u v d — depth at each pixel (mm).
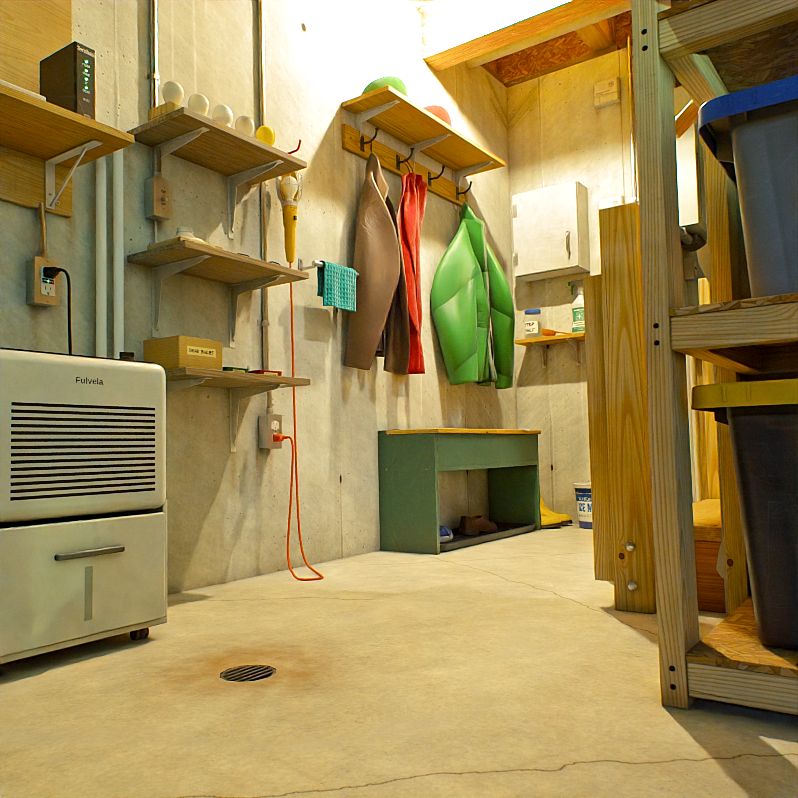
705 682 1067
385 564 2494
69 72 1690
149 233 2062
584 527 3434
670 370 1107
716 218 1523
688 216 3438
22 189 1757
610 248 1770
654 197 1130
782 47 1231
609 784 847
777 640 1091
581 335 3528
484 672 1274
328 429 2635
